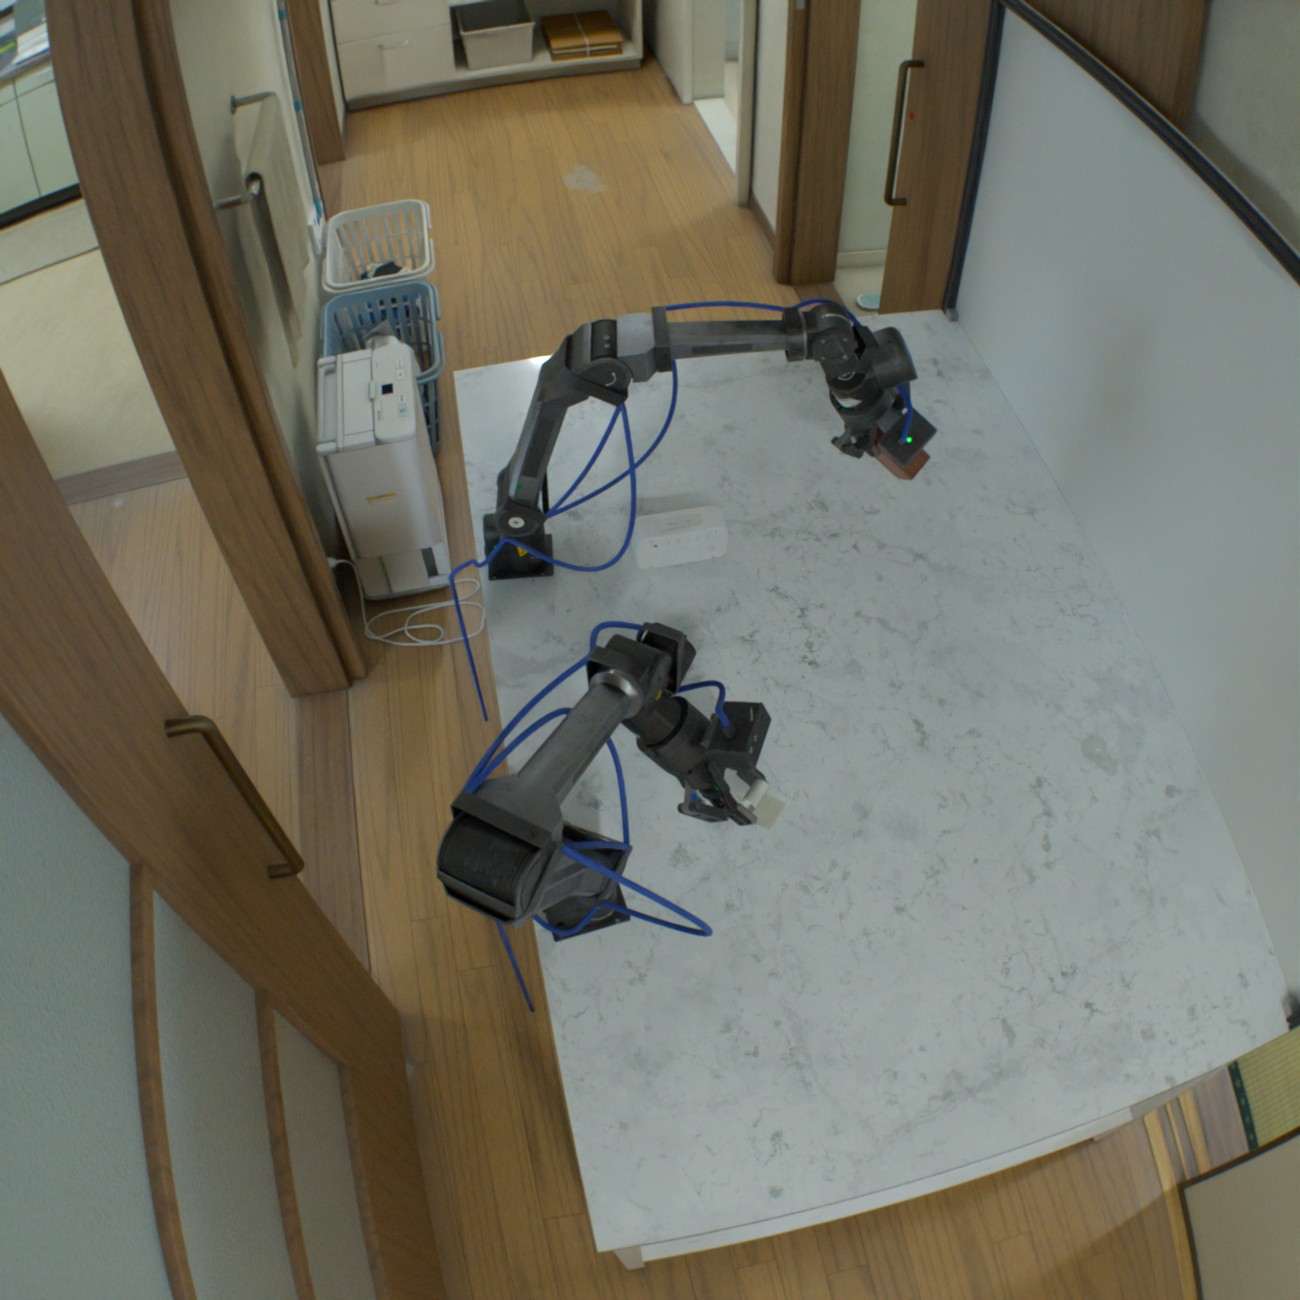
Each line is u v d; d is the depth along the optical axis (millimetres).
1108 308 1425
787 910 1299
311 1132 1231
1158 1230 1627
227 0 1725
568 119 3877
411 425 2145
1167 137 1128
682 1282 1651
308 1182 1150
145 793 915
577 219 3437
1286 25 857
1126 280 1357
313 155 2902
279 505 1916
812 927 1286
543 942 1279
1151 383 1361
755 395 1827
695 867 1335
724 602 1572
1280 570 1150
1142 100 1170
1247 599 1232
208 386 1650
